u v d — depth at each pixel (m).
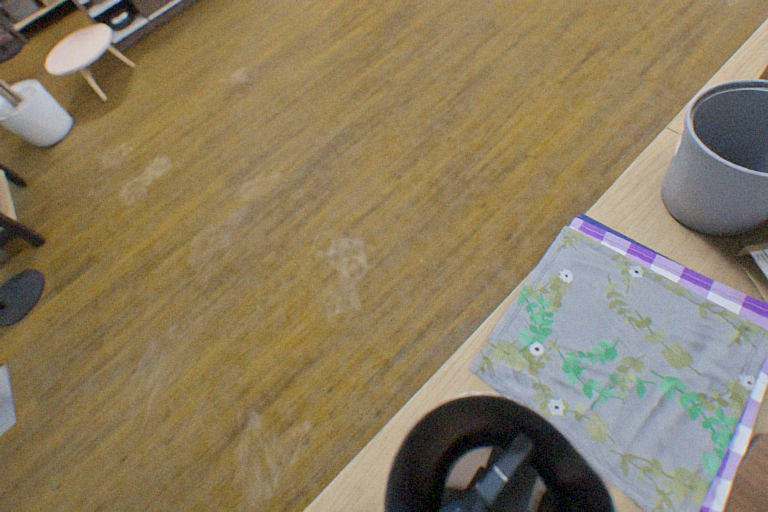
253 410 1.365
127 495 1.313
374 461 0.452
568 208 1.490
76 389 1.558
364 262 1.567
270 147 2.022
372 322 1.434
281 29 2.566
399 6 2.405
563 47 1.925
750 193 0.415
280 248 1.690
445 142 1.786
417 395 0.478
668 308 0.461
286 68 2.337
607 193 0.557
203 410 1.403
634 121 1.620
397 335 1.389
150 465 1.346
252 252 1.711
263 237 1.740
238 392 1.409
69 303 1.791
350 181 1.793
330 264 1.596
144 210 1.992
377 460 0.452
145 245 1.869
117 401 1.493
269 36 2.555
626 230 0.524
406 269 1.511
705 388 0.415
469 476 0.424
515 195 1.569
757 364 0.416
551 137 1.672
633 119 1.626
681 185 0.477
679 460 0.390
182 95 2.435
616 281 0.490
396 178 1.744
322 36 2.422
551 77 1.844
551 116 1.728
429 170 1.726
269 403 1.365
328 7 2.576
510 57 1.971
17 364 1.682
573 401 0.435
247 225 1.794
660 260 0.492
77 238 1.996
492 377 0.468
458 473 0.428
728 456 0.381
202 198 1.945
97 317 1.716
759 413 0.399
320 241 1.663
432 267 1.492
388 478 0.300
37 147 2.502
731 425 0.395
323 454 1.246
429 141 1.810
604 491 0.273
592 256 0.513
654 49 1.792
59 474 1.400
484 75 1.947
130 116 2.445
